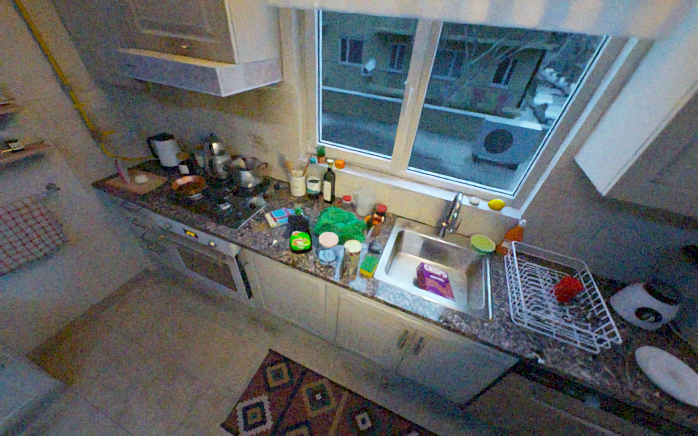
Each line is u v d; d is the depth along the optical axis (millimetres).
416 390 1597
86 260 1673
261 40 1108
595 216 1127
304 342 1779
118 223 1788
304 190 1630
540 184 1153
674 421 823
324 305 1390
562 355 940
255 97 1466
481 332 988
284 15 1154
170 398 1473
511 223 1297
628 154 737
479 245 1342
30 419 1331
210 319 1860
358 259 1182
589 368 910
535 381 1020
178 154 1644
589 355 947
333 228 1349
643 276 1193
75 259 1615
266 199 1564
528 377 1023
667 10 649
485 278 1200
